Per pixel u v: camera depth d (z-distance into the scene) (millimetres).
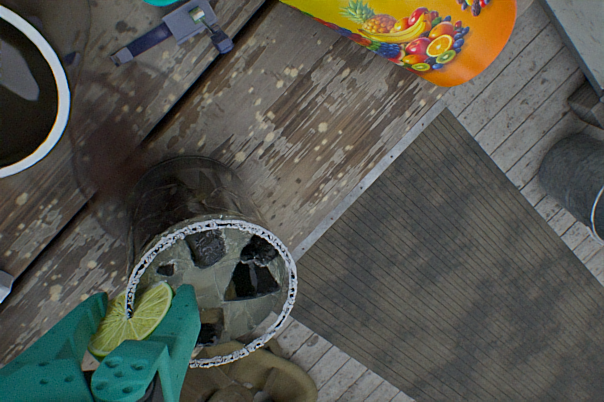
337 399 1779
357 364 1739
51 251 358
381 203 1510
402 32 294
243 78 346
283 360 1602
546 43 1454
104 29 312
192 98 343
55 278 365
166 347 220
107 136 336
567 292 1881
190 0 310
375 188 1481
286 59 349
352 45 358
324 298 1587
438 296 1718
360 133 386
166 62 329
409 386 1845
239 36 341
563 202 1549
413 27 292
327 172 392
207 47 332
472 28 302
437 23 293
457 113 1463
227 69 341
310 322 1609
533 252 1757
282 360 1599
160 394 216
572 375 2077
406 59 316
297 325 1604
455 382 1904
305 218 402
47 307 372
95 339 273
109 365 209
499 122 1515
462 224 1623
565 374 2060
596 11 1135
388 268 1613
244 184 376
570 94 1545
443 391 1908
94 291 377
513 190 1627
